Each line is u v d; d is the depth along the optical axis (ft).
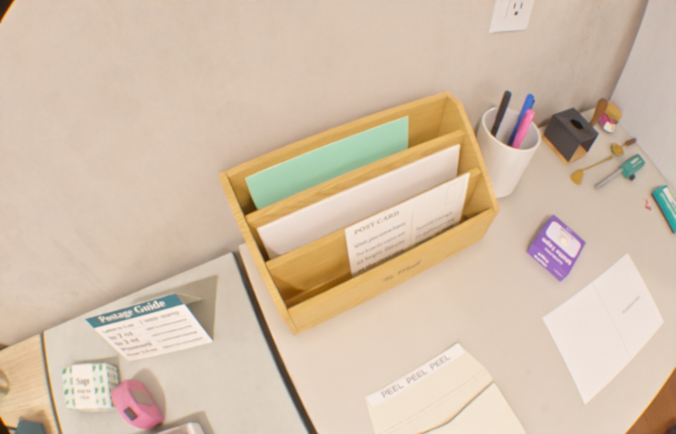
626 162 1.698
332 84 1.121
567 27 1.316
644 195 1.627
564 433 1.017
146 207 1.152
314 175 1.234
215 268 1.475
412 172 1.271
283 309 1.096
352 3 0.891
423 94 1.346
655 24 1.218
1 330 1.130
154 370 1.222
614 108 1.793
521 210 1.574
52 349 1.212
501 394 1.129
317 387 1.188
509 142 1.516
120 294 1.463
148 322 1.128
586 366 1.157
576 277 1.380
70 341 1.248
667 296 1.276
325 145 1.173
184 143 1.031
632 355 1.146
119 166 0.957
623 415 1.002
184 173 1.127
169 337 1.212
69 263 1.130
